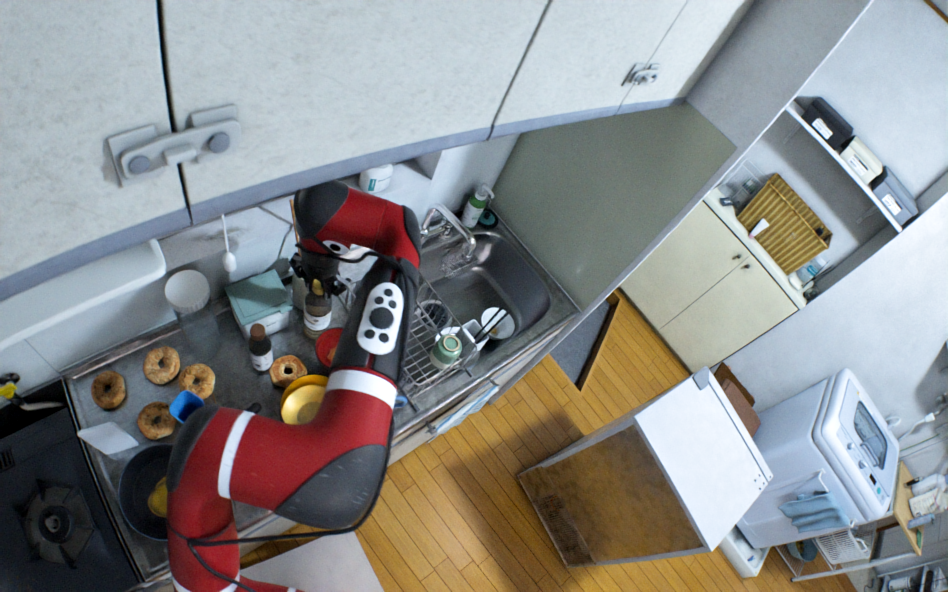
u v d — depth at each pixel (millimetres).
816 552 1929
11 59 150
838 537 1655
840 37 582
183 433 416
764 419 2042
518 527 1760
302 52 285
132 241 308
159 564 677
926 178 1390
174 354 900
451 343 1082
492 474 1867
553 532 1754
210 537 454
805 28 627
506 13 374
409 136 445
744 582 1865
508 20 384
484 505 1776
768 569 1945
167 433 812
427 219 1251
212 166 313
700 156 918
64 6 153
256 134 319
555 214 1329
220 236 896
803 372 1973
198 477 405
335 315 1125
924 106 1281
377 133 411
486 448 1929
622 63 587
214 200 341
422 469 1788
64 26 161
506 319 1467
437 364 1109
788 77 697
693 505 1109
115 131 233
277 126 326
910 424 1528
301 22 264
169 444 779
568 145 1192
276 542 1444
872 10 1291
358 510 442
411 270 628
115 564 668
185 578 470
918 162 1398
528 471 1786
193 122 267
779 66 701
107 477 726
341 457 445
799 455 1567
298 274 887
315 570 916
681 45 652
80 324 736
